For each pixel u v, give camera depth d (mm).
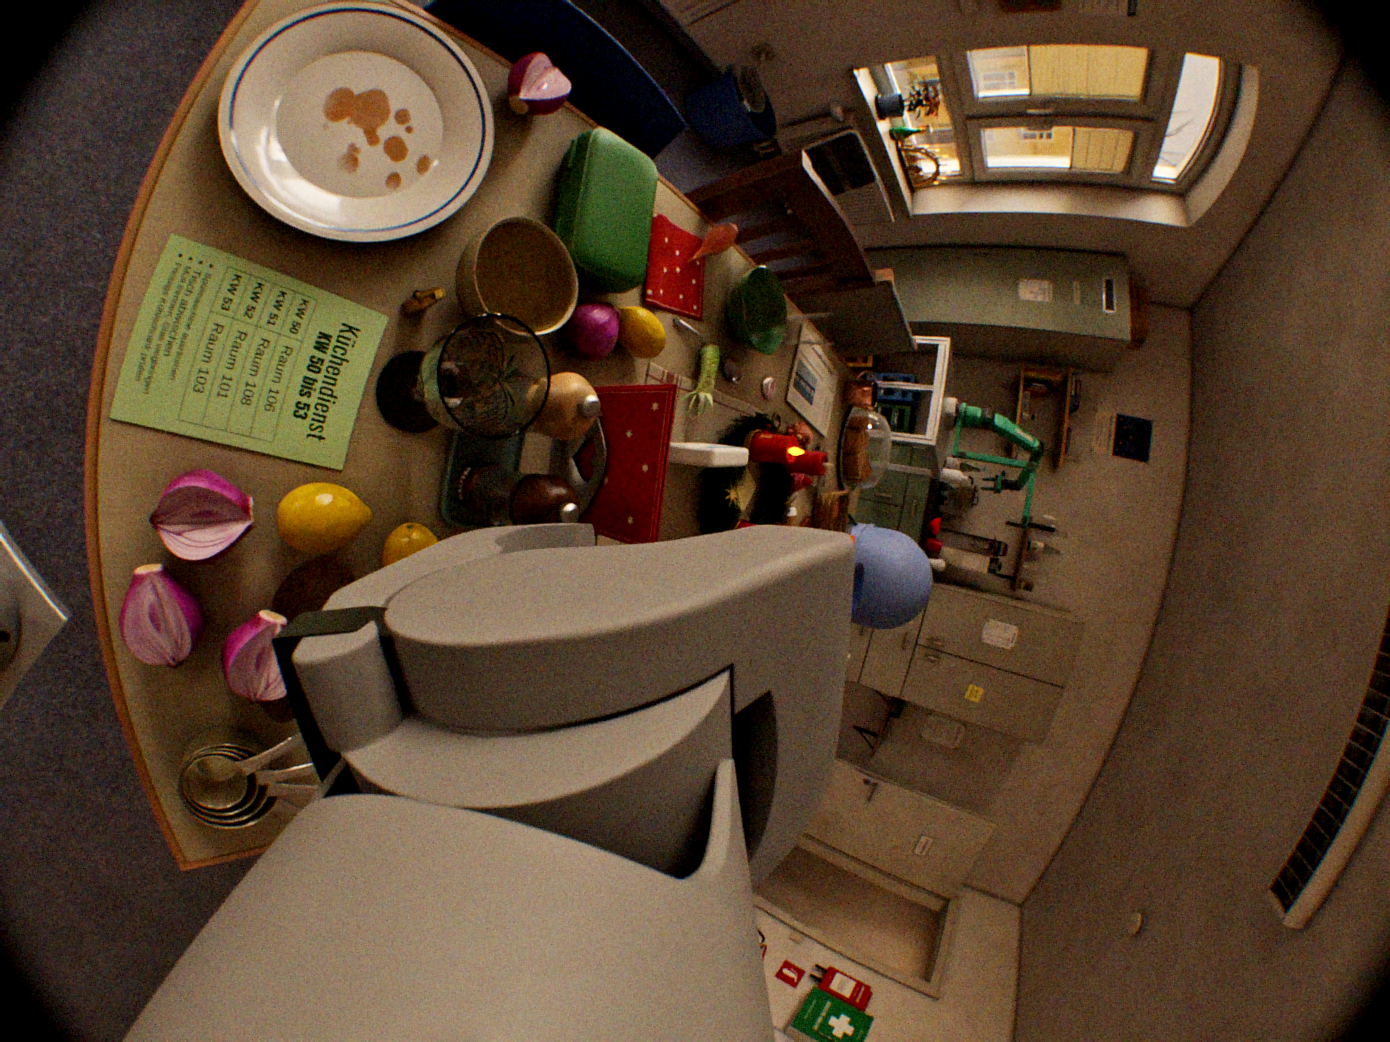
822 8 885
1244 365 1093
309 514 253
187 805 179
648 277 531
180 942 387
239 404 222
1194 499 1633
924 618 2489
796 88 1333
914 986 1654
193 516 187
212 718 225
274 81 137
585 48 323
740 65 1251
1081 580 2222
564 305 390
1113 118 924
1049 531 1653
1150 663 1832
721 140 1434
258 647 234
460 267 302
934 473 2208
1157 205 1172
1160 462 1875
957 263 2197
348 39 161
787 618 69
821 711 87
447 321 353
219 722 231
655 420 411
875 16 862
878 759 3037
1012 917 2092
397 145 247
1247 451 1109
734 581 60
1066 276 1796
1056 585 2326
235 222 174
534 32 287
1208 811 855
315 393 272
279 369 242
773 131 1415
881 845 2690
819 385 1053
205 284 172
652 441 415
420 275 317
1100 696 2089
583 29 295
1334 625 490
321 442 286
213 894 520
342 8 134
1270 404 912
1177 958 584
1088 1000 876
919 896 2478
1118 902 1138
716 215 648
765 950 1903
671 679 53
